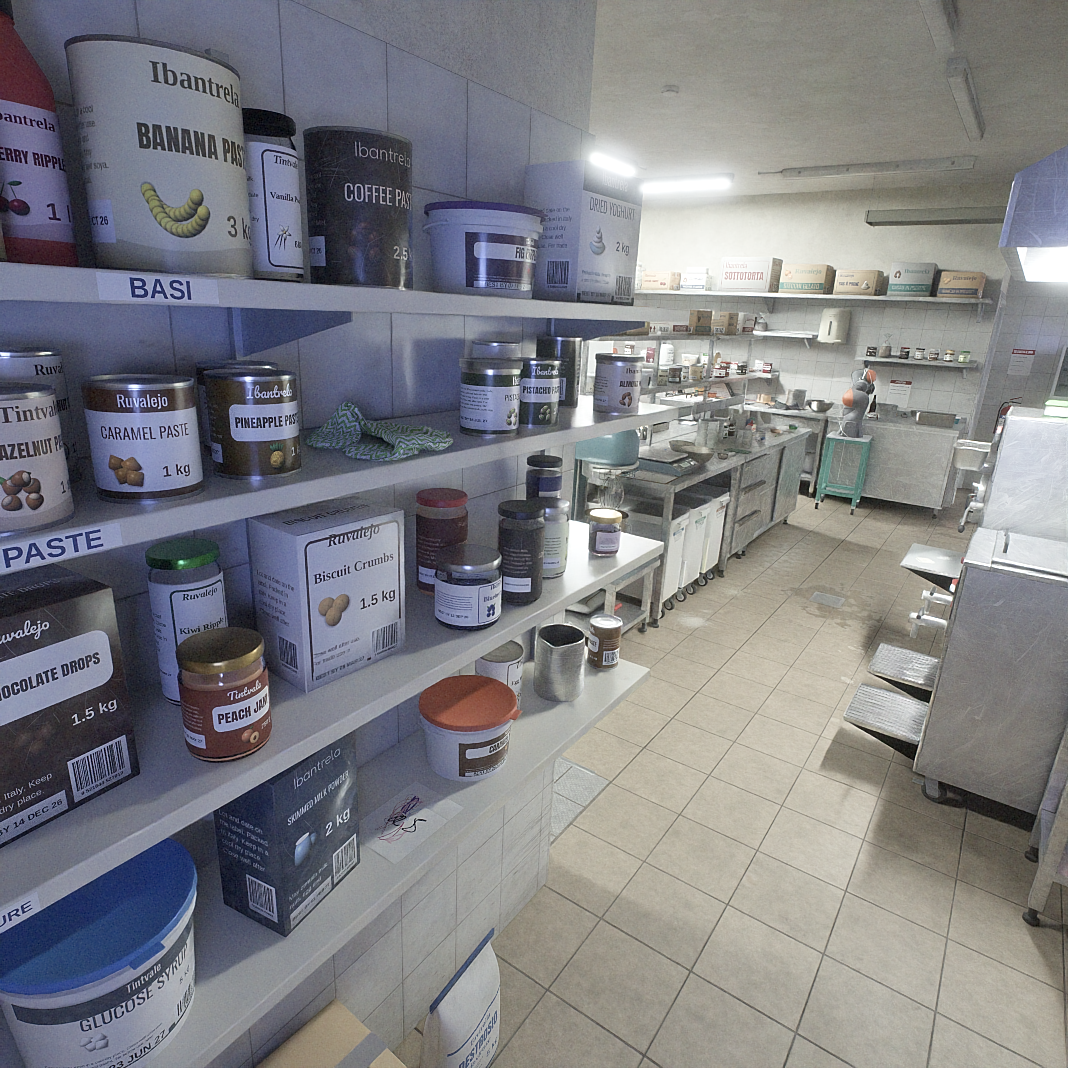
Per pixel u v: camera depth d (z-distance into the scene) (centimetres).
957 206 680.5
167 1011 85.8
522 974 197.9
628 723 321.8
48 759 72.4
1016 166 591.9
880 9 311.5
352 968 154.8
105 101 65.1
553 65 147.0
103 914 83.0
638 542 174.4
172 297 64.4
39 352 70.1
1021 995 198.8
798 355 794.9
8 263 53.9
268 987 95.5
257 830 98.9
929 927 219.9
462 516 132.0
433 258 114.7
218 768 83.7
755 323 806.6
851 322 756.0
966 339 699.9
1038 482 319.1
